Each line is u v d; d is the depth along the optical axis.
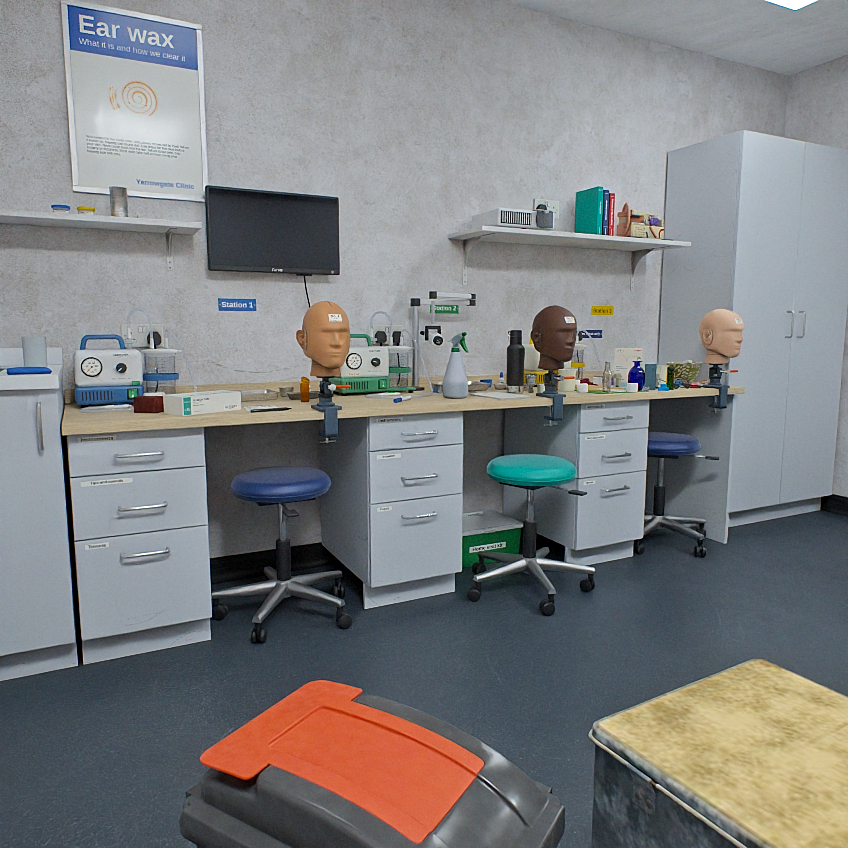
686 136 3.643
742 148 3.186
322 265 2.752
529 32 3.138
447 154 3.025
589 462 2.838
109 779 1.565
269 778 0.798
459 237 3.033
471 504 3.307
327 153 2.783
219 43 2.550
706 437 3.339
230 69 2.578
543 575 2.547
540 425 3.035
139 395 2.345
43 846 1.363
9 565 1.921
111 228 2.423
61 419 2.098
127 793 1.518
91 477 1.989
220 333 2.678
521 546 3.237
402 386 2.908
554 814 0.828
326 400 2.263
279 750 0.863
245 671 2.057
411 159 2.951
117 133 2.427
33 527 1.936
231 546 2.800
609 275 3.521
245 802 0.805
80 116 2.370
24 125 2.306
